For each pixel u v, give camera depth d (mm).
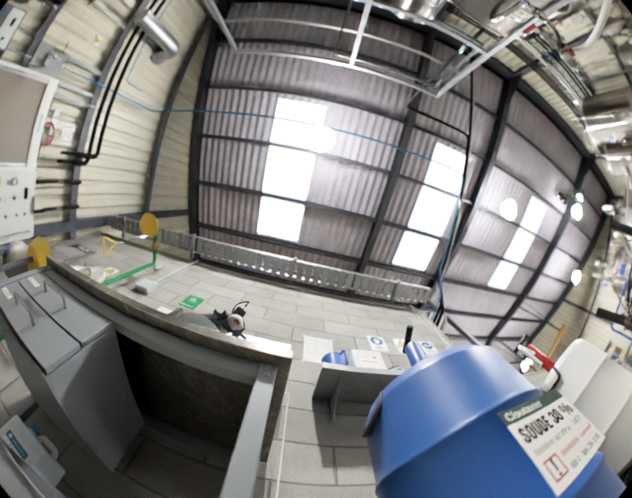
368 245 5264
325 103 4086
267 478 494
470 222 4746
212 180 5039
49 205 1320
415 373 349
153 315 437
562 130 3139
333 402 910
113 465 240
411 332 674
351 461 623
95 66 1211
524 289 5968
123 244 2231
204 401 487
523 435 119
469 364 301
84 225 1943
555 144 3497
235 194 5192
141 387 490
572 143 3221
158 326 441
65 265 430
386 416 320
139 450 397
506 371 258
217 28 2871
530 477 65
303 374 1151
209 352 436
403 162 4568
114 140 2170
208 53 3267
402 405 309
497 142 3712
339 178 4891
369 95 3934
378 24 3059
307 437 728
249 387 471
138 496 223
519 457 101
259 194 4972
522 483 66
